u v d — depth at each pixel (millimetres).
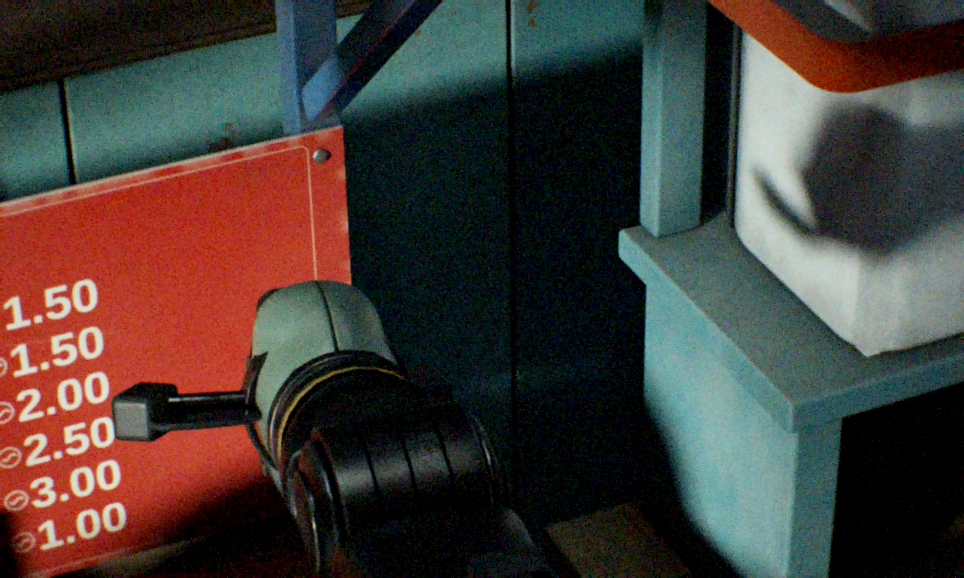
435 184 1524
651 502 1516
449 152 1516
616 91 1547
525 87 1516
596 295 1626
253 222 1245
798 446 1308
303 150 1236
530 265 1589
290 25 1202
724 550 1428
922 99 1221
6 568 1288
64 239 1202
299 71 1216
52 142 1393
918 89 1217
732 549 1416
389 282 1547
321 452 785
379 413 827
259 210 1243
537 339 1623
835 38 1241
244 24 1355
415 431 780
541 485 1692
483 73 1497
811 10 1257
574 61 1521
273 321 905
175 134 1426
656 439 1484
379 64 1139
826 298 1320
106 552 1312
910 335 1302
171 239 1229
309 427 821
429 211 1533
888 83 1201
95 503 1292
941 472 1561
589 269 1612
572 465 1695
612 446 1702
